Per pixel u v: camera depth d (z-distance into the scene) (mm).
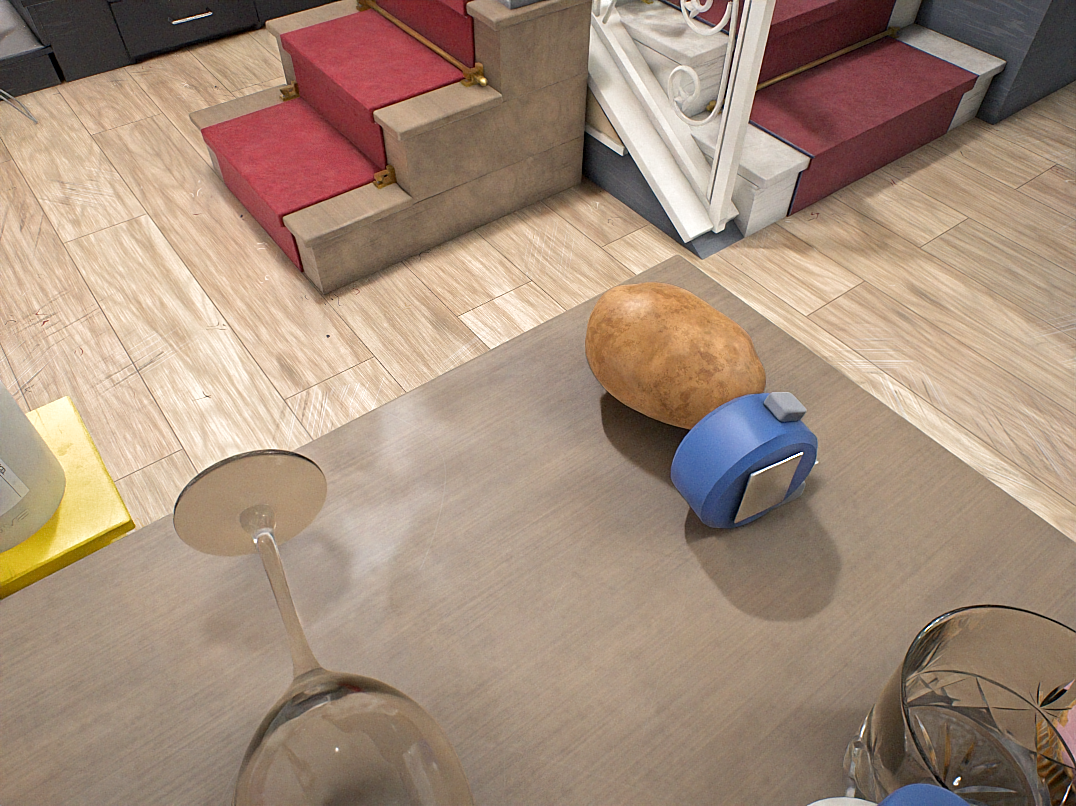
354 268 1893
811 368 487
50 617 377
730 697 354
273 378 1710
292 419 1635
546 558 399
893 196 2165
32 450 507
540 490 426
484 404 466
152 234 2037
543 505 420
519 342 500
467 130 1845
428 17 1931
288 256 1963
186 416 1639
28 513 511
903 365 1746
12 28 2535
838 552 403
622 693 355
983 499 424
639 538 407
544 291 1901
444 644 369
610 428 455
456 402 467
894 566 397
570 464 438
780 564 398
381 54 1941
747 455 361
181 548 402
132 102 2472
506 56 1785
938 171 2246
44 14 2402
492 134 1898
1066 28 2306
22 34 2507
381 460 439
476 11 1739
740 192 1981
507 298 1883
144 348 1767
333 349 1769
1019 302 1885
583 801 325
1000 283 1930
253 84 2550
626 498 423
